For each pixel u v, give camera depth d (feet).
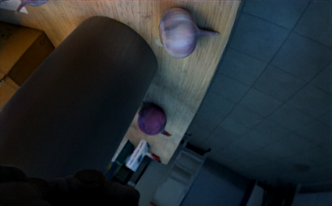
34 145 0.610
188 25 0.519
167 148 2.320
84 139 0.668
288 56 2.533
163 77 1.062
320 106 2.609
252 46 3.003
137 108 0.909
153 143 2.540
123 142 3.380
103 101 0.722
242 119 5.064
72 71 0.735
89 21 0.919
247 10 2.518
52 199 0.190
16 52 1.477
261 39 2.737
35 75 0.805
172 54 0.585
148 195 9.465
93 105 0.701
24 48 1.464
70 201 0.196
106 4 0.819
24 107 0.688
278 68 2.890
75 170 0.643
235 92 4.401
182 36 0.526
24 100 0.713
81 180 0.215
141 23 0.797
